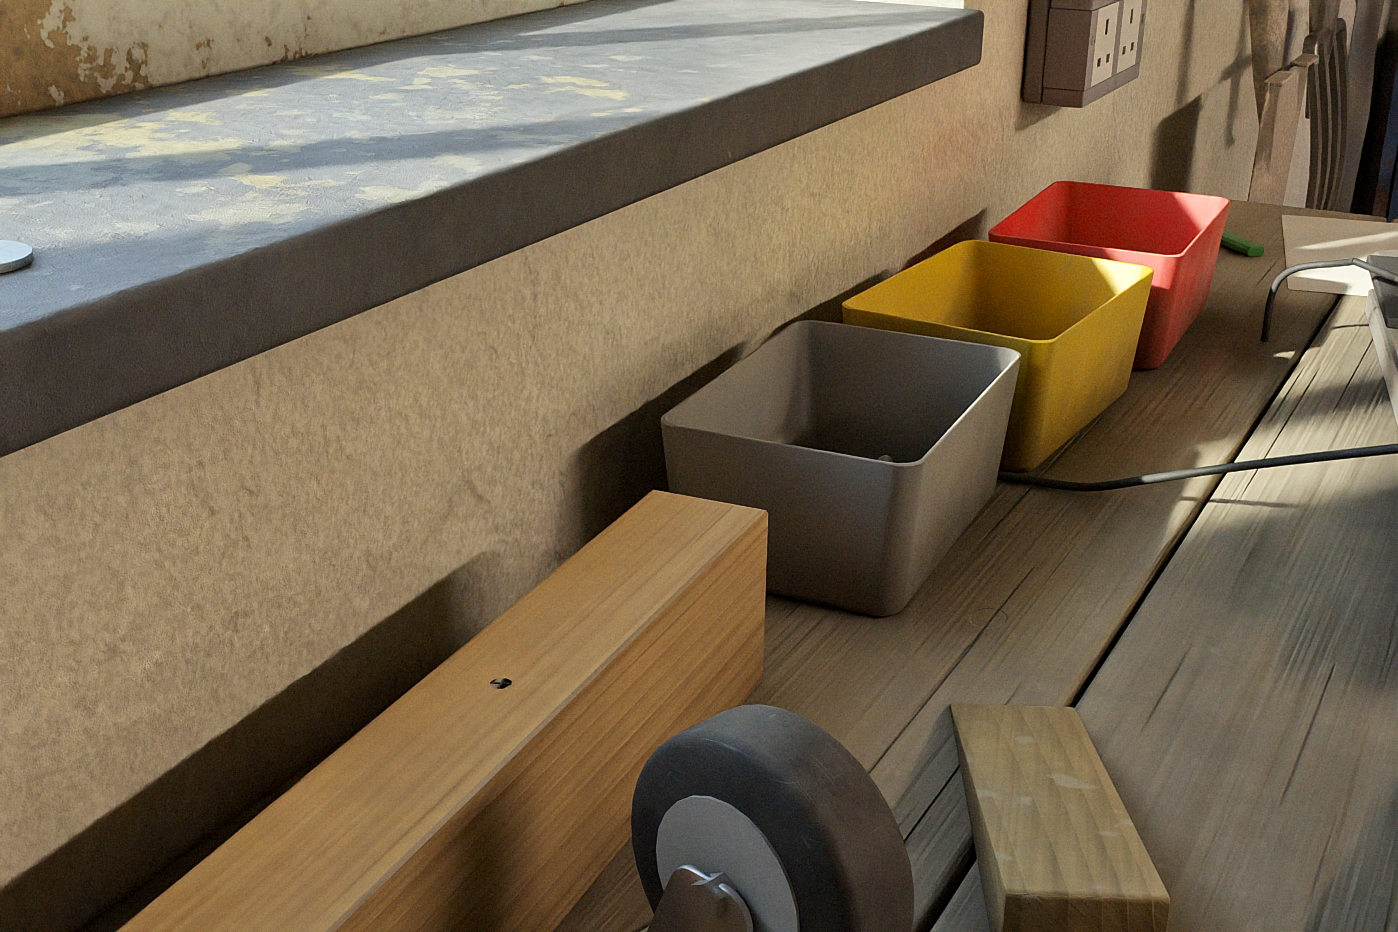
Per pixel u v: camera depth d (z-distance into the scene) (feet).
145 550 1.638
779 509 2.241
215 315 1.591
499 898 1.516
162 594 1.670
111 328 1.480
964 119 3.507
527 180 2.015
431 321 1.982
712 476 2.263
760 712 1.369
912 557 2.229
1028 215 3.466
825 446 2.742
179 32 2.447
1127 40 3.986
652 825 1.404
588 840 1.678
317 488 1.853
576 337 2.282
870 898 1.285
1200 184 5.756
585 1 3.386
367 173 1.932
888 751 1.954
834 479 2.187
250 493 1.757
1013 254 3.145
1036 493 2.661
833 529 2.219
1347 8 7.996
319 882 1.324
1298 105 5.219
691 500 2.026
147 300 1.511
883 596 2.232
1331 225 4.274
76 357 1.451
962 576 2.382
